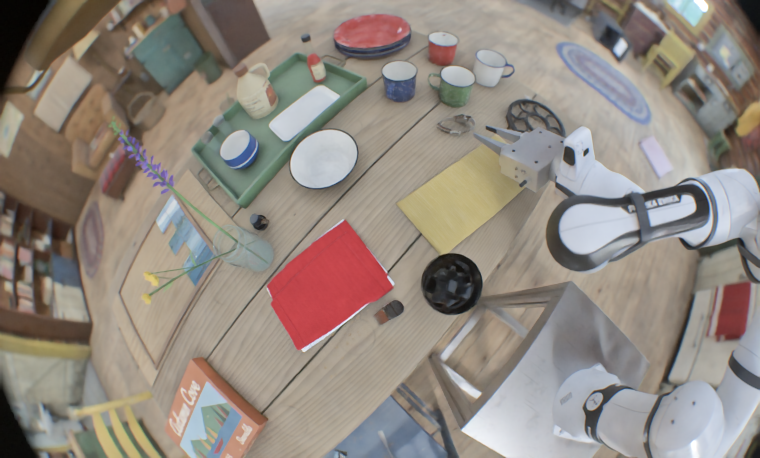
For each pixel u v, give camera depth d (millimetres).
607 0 1595
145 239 547
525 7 1985
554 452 369
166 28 1202
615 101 1550
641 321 1097
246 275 515
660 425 119
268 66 1737
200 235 536
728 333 485
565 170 345
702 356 659
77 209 1471
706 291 880
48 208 978
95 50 721
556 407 392
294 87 648
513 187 540
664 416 122
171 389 439
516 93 623
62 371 689
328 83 643
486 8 1927
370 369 459
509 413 409
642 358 405
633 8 1310
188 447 356
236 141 564
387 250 519
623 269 1195
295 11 2033
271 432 421
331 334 481
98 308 1231
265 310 494
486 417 410
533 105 611
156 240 544
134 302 497
